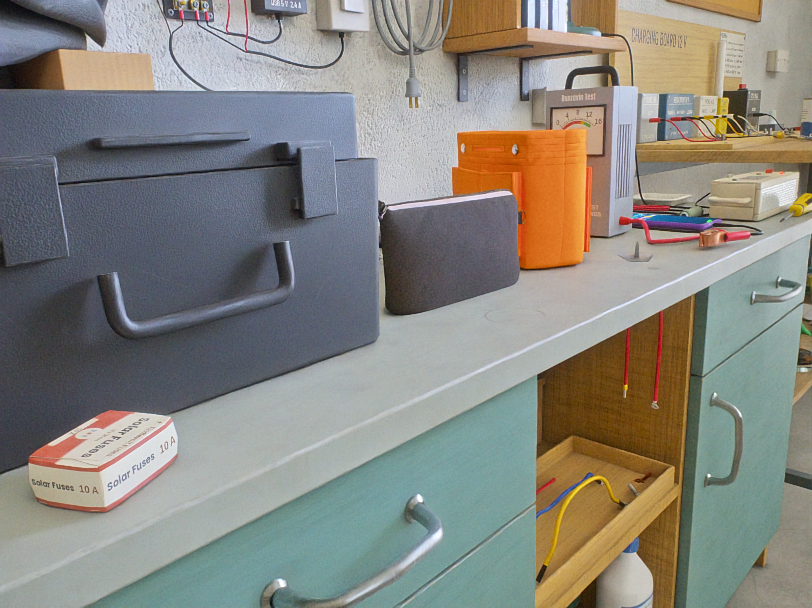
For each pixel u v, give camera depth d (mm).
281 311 486
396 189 1119
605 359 1021
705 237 883
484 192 710
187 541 336
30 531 314
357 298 539
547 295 697
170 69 812
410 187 1143
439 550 543
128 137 389
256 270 464
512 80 1306
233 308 433
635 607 971
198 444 395
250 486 359
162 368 425
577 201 795
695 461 968
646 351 973
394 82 1082
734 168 2262
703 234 885
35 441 377
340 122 513
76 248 375
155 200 404
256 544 406
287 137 480
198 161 433
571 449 1074
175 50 814
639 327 973
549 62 1388
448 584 559
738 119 1970
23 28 553
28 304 362
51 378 377
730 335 996
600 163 990
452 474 541
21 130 357
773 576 1399
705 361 934
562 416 1096
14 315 358
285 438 398
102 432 355
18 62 570
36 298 364
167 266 416
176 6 798
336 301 523
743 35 2036
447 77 1171
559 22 1115
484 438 567
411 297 643
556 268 821
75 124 376
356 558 473
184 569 372
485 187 858
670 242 934
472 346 548
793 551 1476
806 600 1327
